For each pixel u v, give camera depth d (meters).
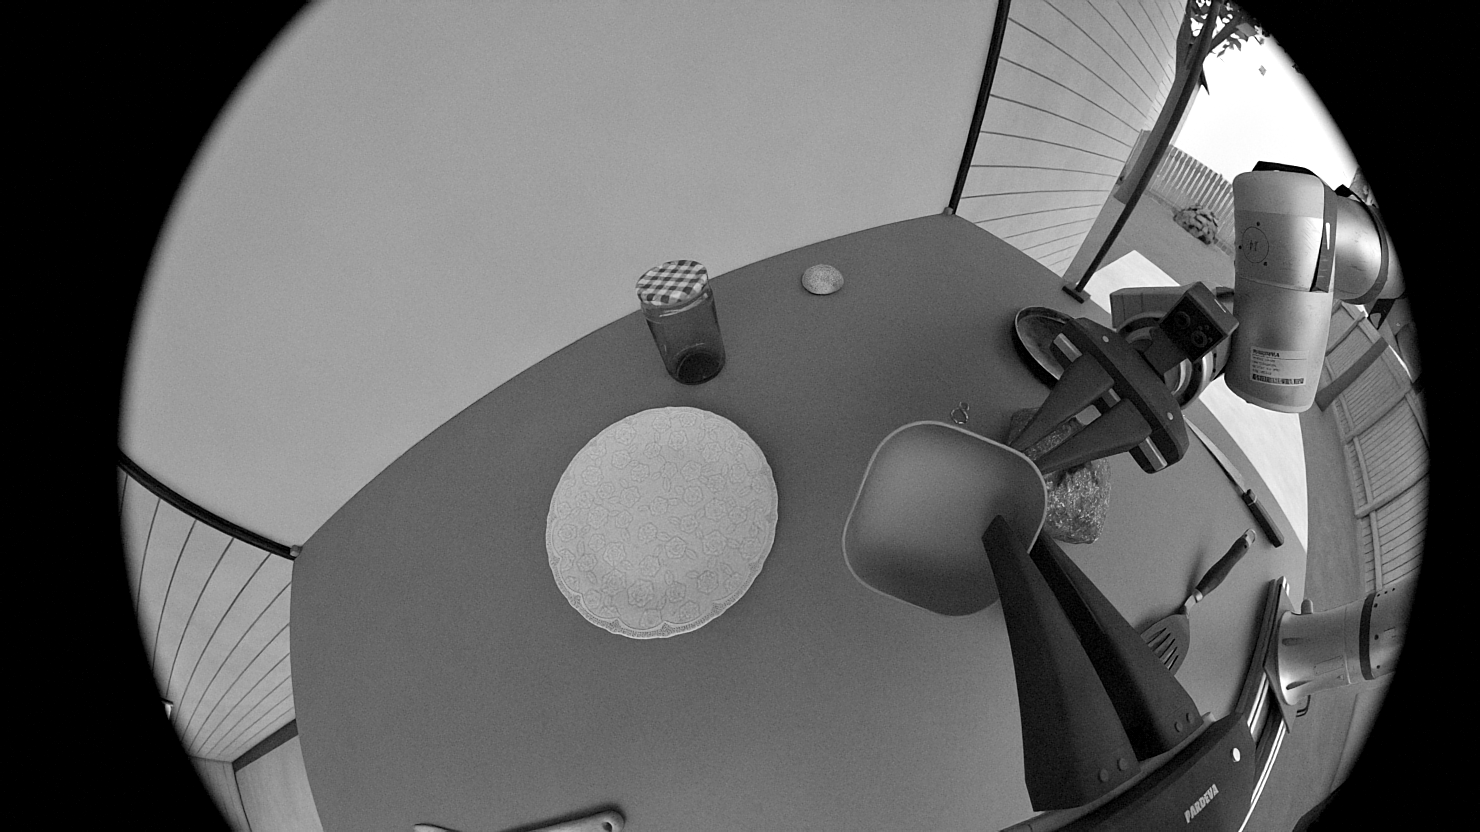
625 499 0.364
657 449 0.394
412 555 0.338
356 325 0.258
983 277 0.582
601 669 0.283
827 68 0.345
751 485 0.358
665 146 0.357
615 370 0.477
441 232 0.270
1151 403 0.162
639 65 0.251
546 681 0.274
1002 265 0.613
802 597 0.316
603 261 0.445
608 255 0.443
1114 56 0.453
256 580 0.307
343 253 0.194
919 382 0.442
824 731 0.254
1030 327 0.493
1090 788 0.054
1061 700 0.080
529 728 0.248
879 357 0.466
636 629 0.285
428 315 0.328
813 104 0.392
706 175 0.423
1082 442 0.171
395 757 0.202
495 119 0.216
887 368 0.455
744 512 0.347
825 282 0.520
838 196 0.571
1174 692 0.069
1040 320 0.503
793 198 0.531
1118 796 0.054
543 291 0.422
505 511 0.370
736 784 0.232
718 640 0.298
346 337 0.256
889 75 0.384
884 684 0.271
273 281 0.136
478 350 0.417
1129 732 0.072
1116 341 0.185
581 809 0.211
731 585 0.306
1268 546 0.261
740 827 0.211
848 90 0.389
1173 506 0.326
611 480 0.376
